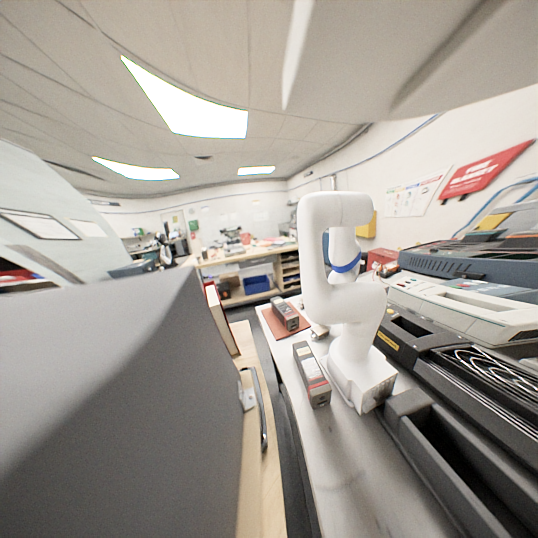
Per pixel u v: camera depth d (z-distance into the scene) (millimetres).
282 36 1205
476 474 225
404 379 295
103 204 4044
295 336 484
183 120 1670
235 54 1238
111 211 4122
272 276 3188
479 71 152
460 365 279
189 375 61
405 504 209
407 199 1760
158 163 2528
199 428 64
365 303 217
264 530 266
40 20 1337
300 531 622
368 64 106
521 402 244
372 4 89
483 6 110
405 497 212
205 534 75
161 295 71
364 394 230
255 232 6014
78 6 1230
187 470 59
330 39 91
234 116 1652
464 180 1421
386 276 732
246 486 122
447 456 228
